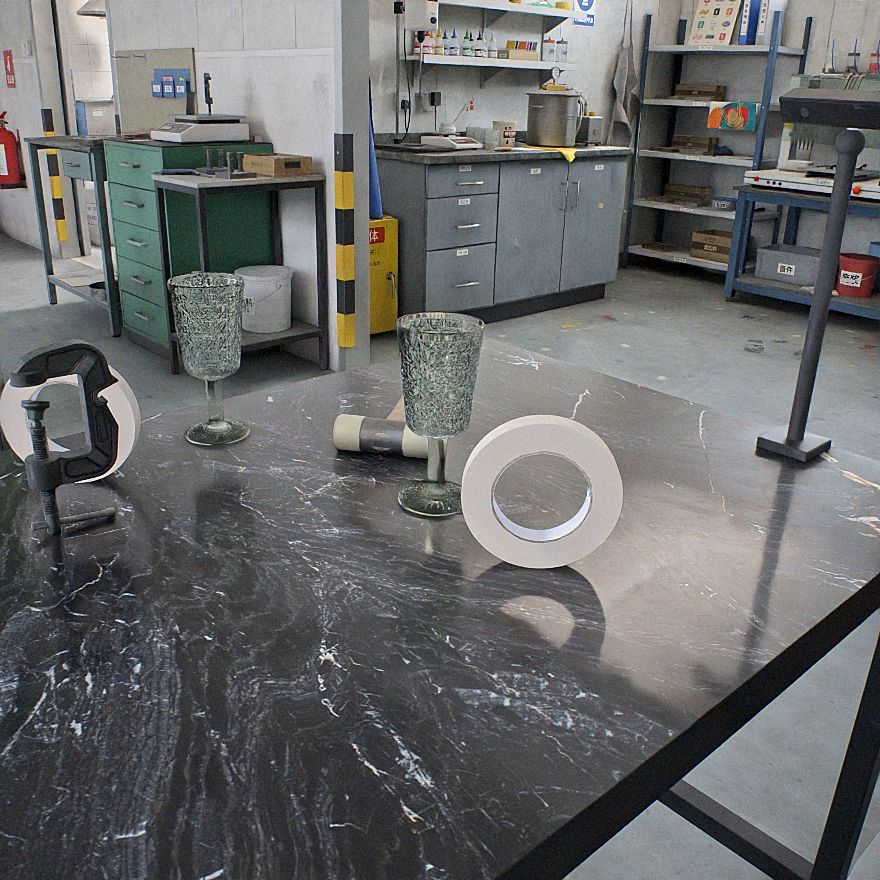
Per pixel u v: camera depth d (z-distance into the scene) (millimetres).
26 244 6235
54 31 5342
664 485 860
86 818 453
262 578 681
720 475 886
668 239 6078
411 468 882
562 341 4171
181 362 3635
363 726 527
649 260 6176
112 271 3935
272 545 729
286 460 892
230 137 3494
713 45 5069
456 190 3942
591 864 1360
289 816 460
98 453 734
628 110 5396
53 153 5508
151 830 447
